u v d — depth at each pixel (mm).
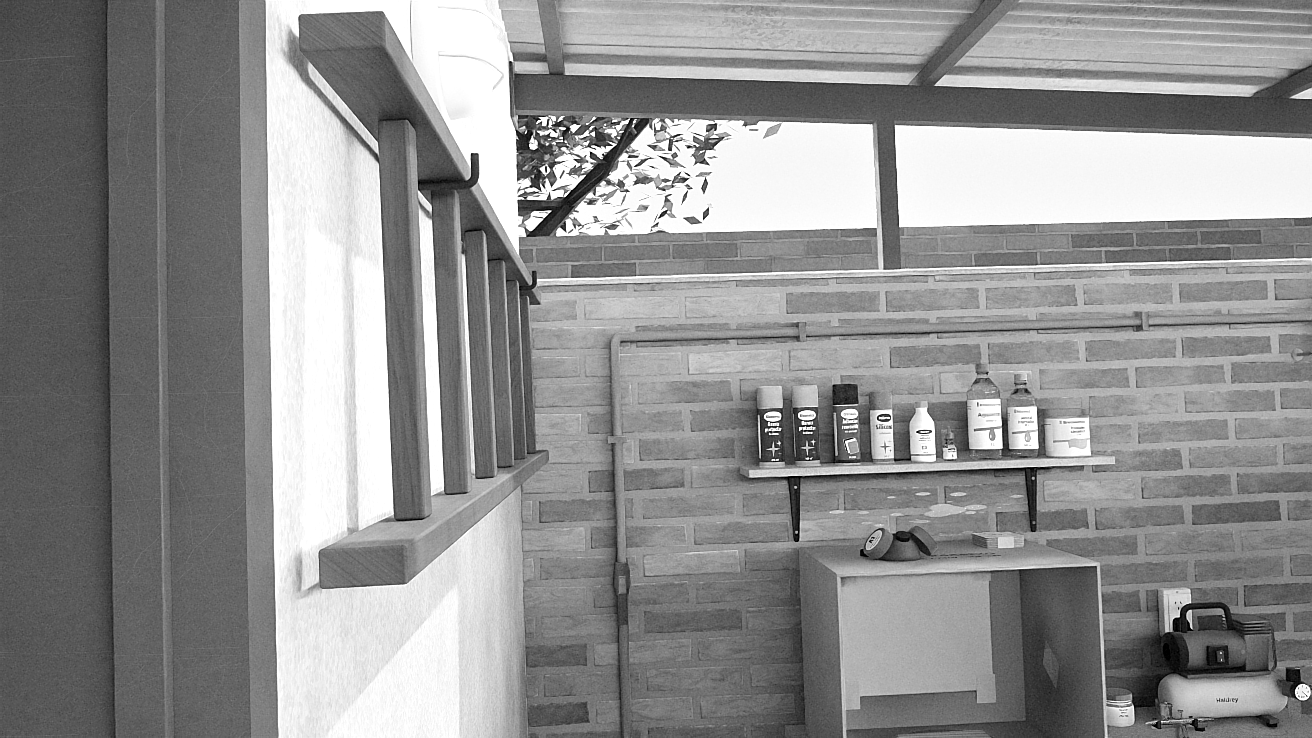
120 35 640
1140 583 2771
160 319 635
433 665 1324
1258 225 4220
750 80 2866
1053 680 2477
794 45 2737
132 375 631
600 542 2719
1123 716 2587
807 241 4144
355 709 917
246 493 644
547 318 2739
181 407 644
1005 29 2601
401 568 743
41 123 648
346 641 894
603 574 2715
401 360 928
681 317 2756
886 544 2351
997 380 2779
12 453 638
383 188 934
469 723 1630
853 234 4152
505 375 1798
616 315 2746
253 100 679
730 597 2726
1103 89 3070
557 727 2695
